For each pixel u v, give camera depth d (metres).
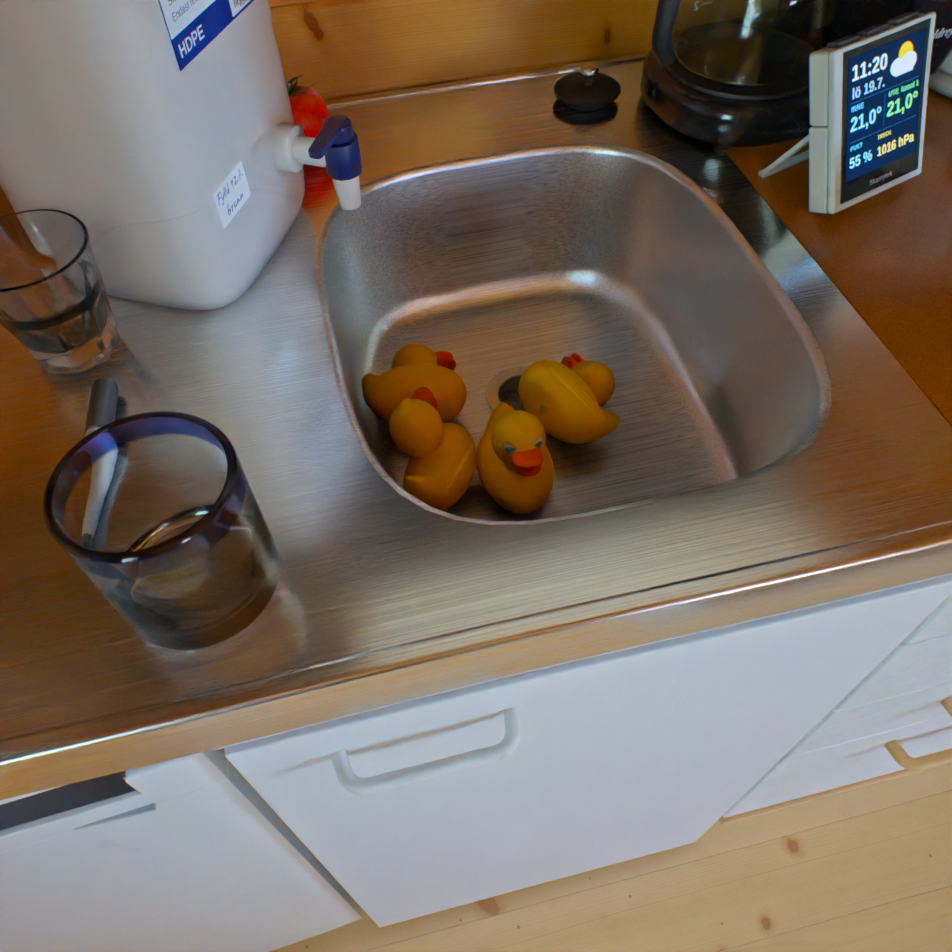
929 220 0.615
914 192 0.638
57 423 0.517
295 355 0.549
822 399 0.511
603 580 0.432
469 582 0.434
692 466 0.662
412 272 0.755
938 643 0.605
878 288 0.569
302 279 0.599
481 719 0.502
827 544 0.442
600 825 0.878
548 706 0.513
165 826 0.548
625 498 0.645
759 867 1.150
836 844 1.165
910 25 0.568
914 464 0.473
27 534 0.464
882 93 0.580
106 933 0.739
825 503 0.458
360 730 0.466
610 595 0.426
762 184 0.652
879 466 0.473
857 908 1.114
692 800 0.885
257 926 0.908
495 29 0.744
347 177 0.569
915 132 0.613
